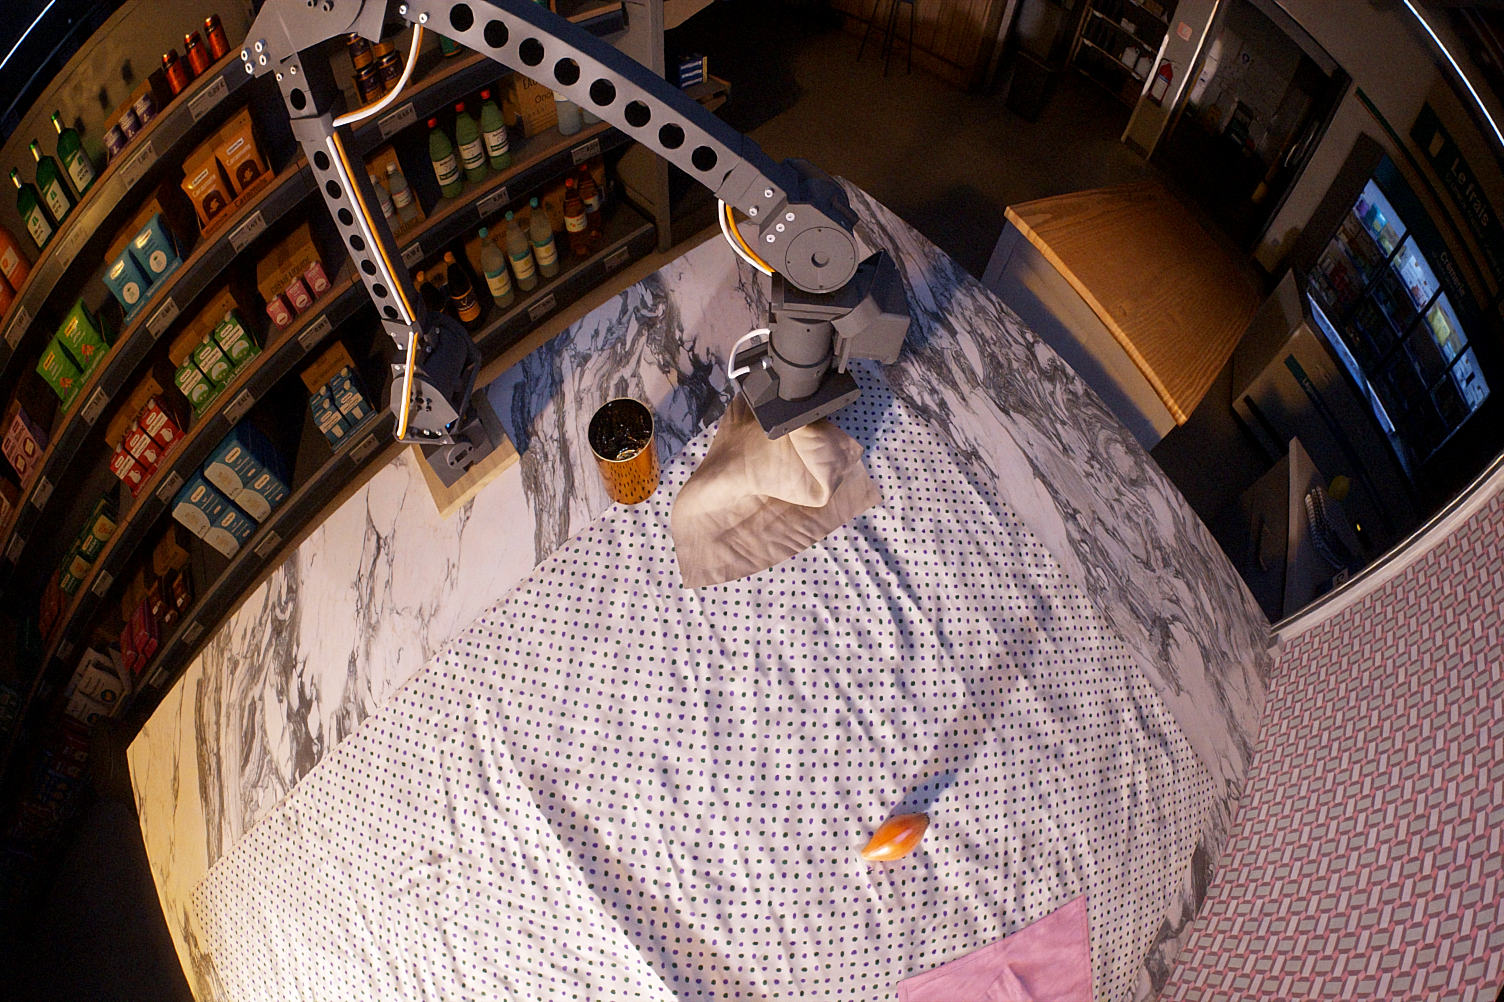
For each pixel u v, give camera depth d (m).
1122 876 0.422
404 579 0.559
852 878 0.446
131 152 0.446
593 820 0.461
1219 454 1.934
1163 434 0.858
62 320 0.525
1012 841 0.458
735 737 0.511
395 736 0.472
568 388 0.702
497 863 0.427
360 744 0.460
